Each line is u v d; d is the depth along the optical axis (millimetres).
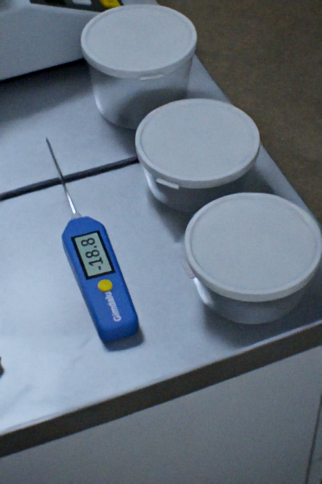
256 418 883
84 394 775
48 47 1043
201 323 822
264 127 2366
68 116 1023
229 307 832
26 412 764
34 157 979
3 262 880
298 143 2319
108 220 913
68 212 922
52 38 1038
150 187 942
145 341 811
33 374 791
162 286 853
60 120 1018
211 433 870
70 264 864
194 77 1061
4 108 1037
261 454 933
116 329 801
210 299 840
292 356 837
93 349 807
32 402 771
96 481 852
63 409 765
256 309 829
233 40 2625
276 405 881
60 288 856
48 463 805
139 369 790
